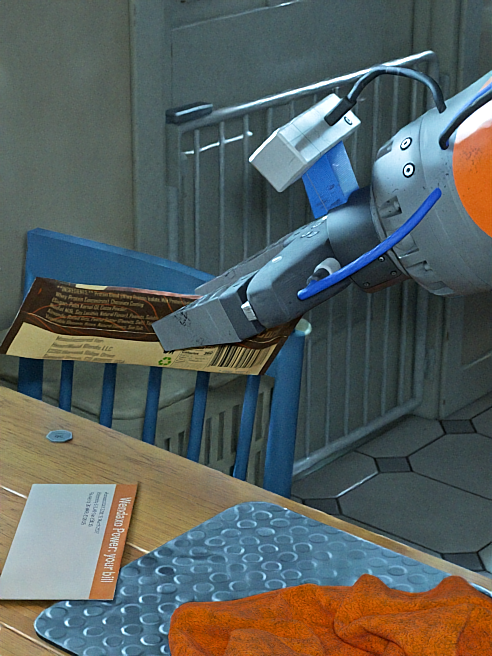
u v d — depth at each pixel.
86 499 1.519
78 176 2.451
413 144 0.859
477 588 1.373
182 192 2.793
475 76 3.212
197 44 2.712
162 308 0.959
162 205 2.592
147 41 2.474
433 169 0.844
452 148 0.838
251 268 0.989
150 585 1.375
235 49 2.790
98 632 1.308
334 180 0.903
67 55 2.373
